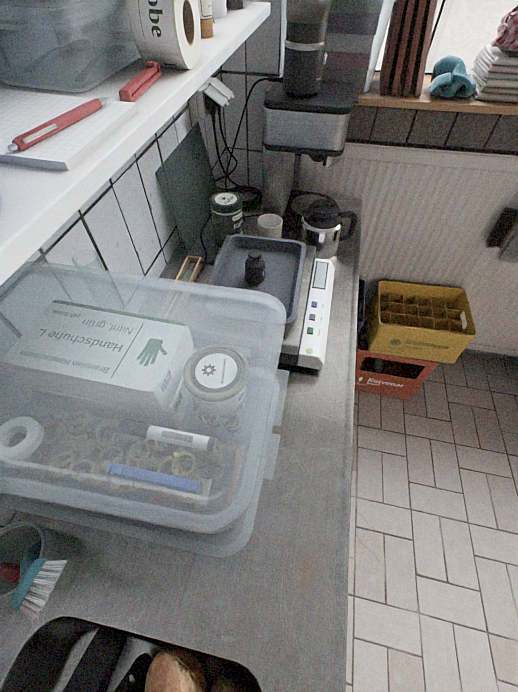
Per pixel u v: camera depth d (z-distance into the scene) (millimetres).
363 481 1594
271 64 1168
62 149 295
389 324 1522
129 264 822
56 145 300
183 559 556
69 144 301
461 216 1320
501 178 1192
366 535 1457
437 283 1590
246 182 1514
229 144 1401
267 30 1104
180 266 1018
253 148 1394
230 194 990
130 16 415
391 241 1465
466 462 1657
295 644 495
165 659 491
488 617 1300
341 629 503
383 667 1210
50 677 558
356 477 1607
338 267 1024
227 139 1387
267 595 528
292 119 890
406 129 1112
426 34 948
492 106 1017
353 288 965
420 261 1513
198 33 474
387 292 1646
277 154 967
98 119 338
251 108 1283
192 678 500
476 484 1595
